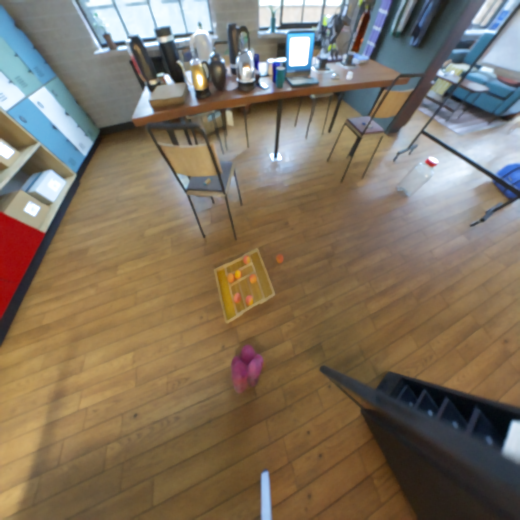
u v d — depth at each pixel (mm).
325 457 743
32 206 1292
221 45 2078
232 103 1020
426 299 1109
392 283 1171
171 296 1131
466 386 860
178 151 715
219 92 1060
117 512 653
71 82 1823
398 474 661
